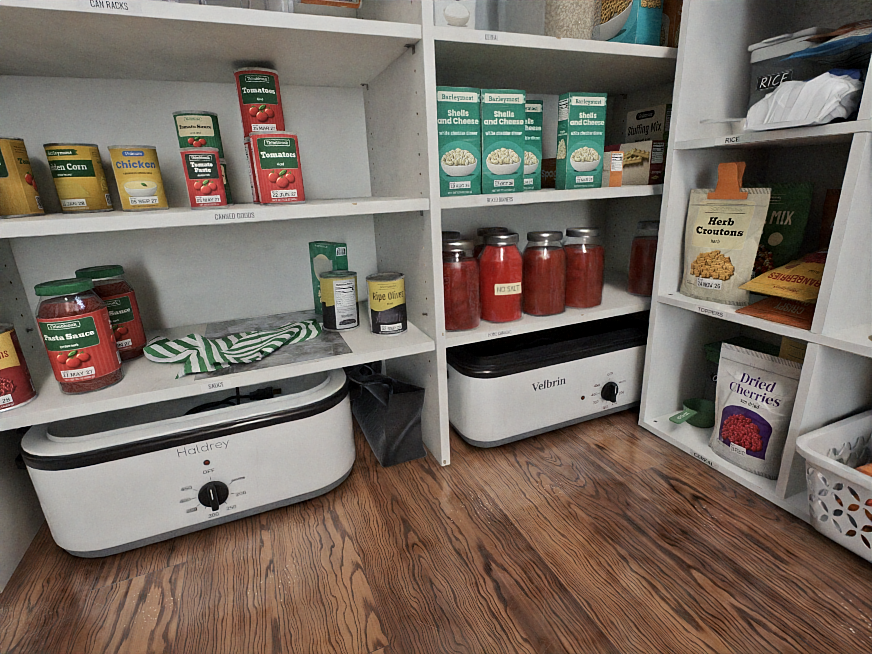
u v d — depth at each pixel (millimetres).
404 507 814
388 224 1008
